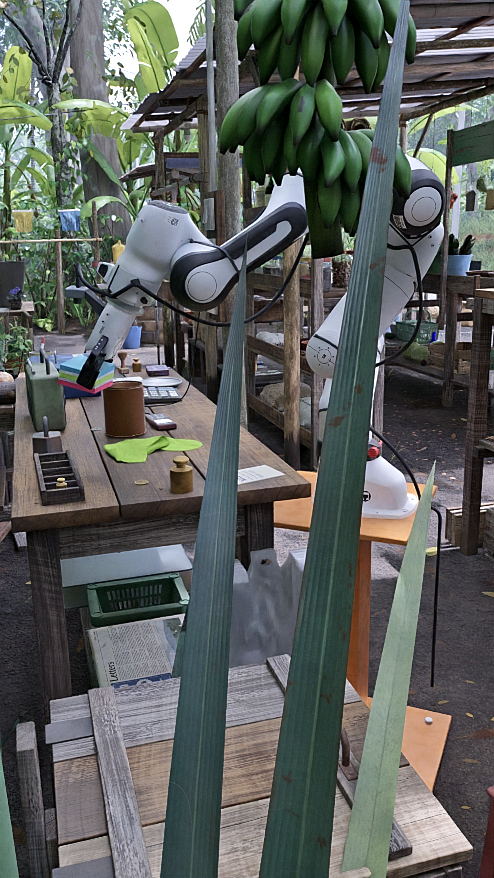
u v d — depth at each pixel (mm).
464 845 765
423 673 2081
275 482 1286
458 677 2058
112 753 897
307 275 3933
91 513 1181
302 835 391
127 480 1315
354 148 826
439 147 41595
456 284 4956
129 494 1242
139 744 932
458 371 5377
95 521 1186
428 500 1200
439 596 2521
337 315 1433
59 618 1242
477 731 1829
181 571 2052
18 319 10755
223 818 808
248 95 879
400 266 1377
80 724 967
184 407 1880
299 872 387
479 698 1963
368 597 1672
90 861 752
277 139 852
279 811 397
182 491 1238
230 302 1821
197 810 542
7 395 2695
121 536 1251
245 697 1021
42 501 1194
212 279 1226
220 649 587
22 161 13976
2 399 2707
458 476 3766
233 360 710
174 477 1235
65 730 955
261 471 1344
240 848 768
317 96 812
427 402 5446
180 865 529
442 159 12066
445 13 3487
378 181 509
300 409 4089
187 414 1804
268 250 1242
